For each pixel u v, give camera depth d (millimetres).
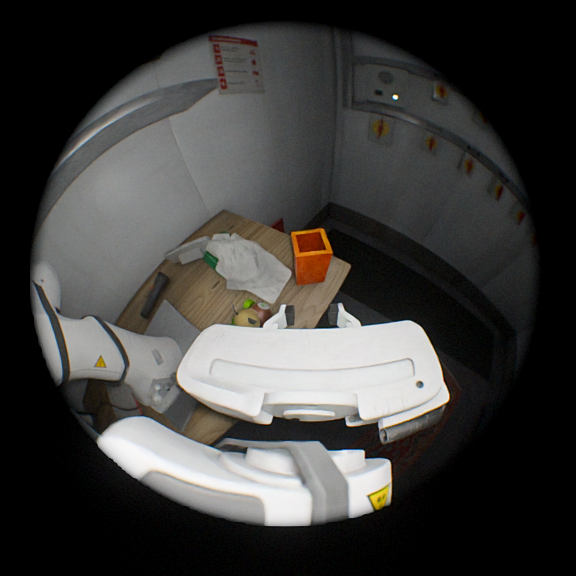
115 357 104
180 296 372
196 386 60
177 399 203
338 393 54
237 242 375
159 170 291
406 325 92
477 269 726
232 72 173
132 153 179
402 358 69
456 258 919
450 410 384
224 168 490
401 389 50
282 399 55
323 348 93
